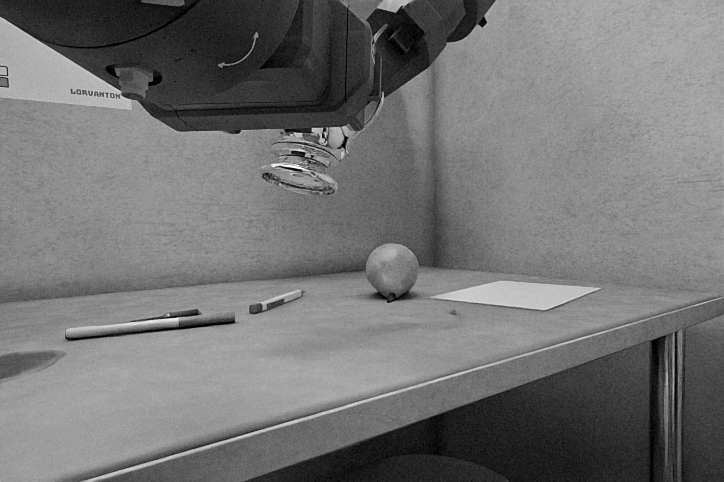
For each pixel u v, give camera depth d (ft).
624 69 2.480
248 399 0.877
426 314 1.650
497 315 1.613
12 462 0.656
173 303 1.972
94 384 0.975
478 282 2.481
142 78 0.461
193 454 0.706
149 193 2.428
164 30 0.408
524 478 3.055
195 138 2.558
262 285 2.504
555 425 2.867
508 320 1.529
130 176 2.374
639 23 2.414
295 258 2.926
